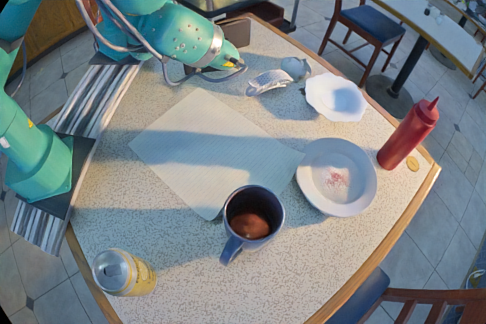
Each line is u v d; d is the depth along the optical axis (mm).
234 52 381
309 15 2163
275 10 1636
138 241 392
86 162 445
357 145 488
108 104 497
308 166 463
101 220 403
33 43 1559
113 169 455
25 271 905
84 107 499
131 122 512
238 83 578
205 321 336
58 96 1536
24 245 980
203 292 360
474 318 254
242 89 569
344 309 570
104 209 414
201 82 576
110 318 317
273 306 353
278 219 354
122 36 525
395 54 1977
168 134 500
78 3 175
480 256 1055
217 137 501
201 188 447
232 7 1204
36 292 862
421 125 350
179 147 486
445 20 1051
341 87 572
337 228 422
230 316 343
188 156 477
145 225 407
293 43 674
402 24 2385
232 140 499
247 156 483
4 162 1225
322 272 383
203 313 342
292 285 372
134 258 292
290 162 470
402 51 2029
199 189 446
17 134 270
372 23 1315
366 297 585
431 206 1240
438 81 1867
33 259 953
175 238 401
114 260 265
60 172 376
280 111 542
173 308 342
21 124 276
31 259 950
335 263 390
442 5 3479
